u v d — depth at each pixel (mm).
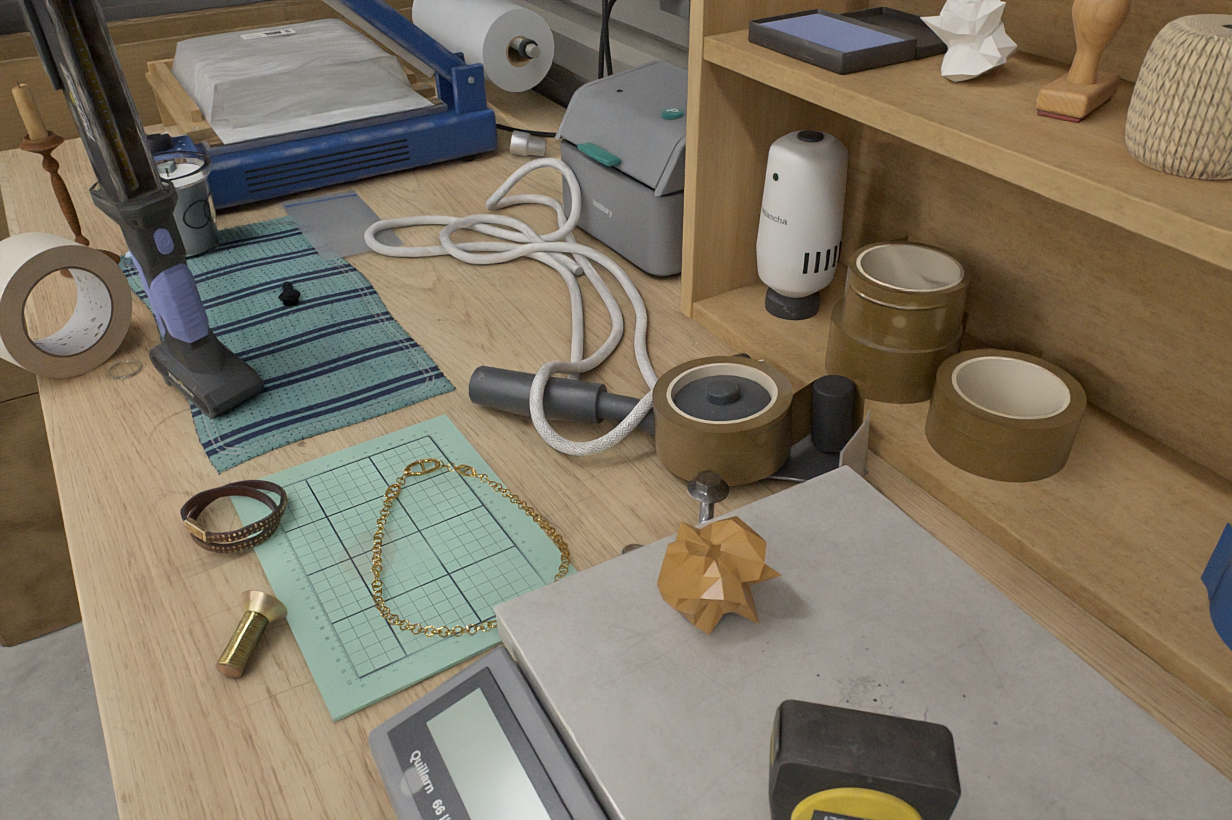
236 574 641
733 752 455
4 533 1626
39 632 1760
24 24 1858
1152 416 718
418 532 667
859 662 498
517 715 485
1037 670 492
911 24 772
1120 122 585
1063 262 744
